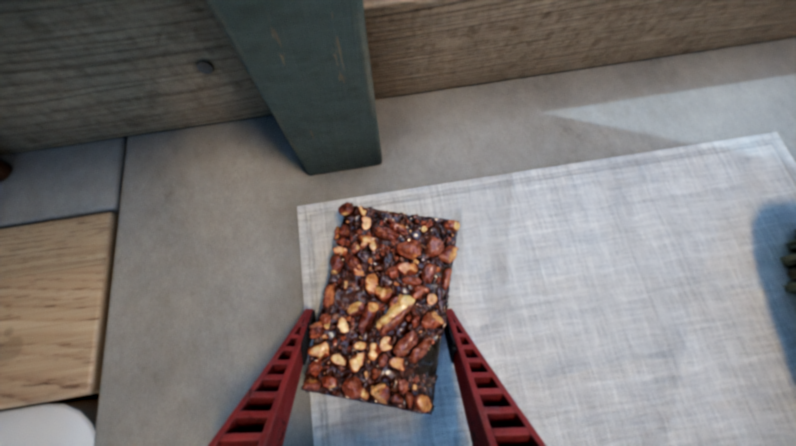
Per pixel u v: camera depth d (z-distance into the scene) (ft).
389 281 0.563
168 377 0.602
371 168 0.723
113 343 0.623
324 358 0.528
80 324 0.635
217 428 0.575
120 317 0.638
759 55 0.789
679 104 0.753
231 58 0.609
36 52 0.542
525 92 0.774
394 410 0.572
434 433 0.560
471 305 0.624
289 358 0.487
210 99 0.694
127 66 0.592
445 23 0.612
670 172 0.697
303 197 0.706
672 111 0.748
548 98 0.767
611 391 0.573
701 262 0.637
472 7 0.590
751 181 0.686
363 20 0.398
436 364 0.542
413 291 0.553
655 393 0.570
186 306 0.641
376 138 0.626
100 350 0.630
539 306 0.620
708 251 0.644
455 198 0.691
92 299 0.650
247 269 0.660
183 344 0.619
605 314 0.612
